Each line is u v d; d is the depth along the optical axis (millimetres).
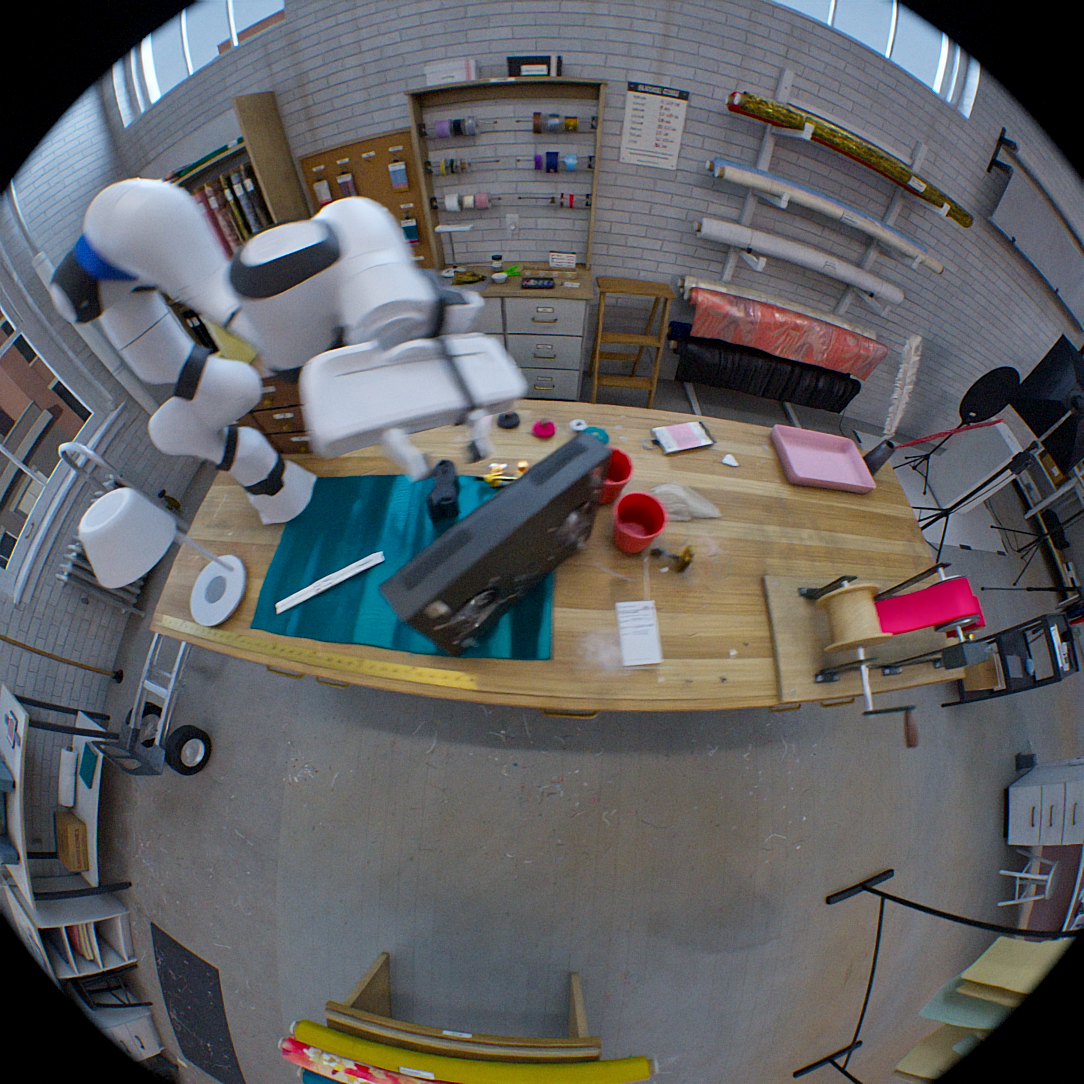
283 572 685
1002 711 1217
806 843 1087
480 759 1308
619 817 1203
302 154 983
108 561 346
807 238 1296
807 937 858
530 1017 767
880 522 778
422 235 1528
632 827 1183
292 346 262
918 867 906
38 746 637
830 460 870
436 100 866
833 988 671
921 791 1107
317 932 883
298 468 738
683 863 1101
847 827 1093
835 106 597
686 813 1200
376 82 732
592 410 917
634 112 916
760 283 1628
